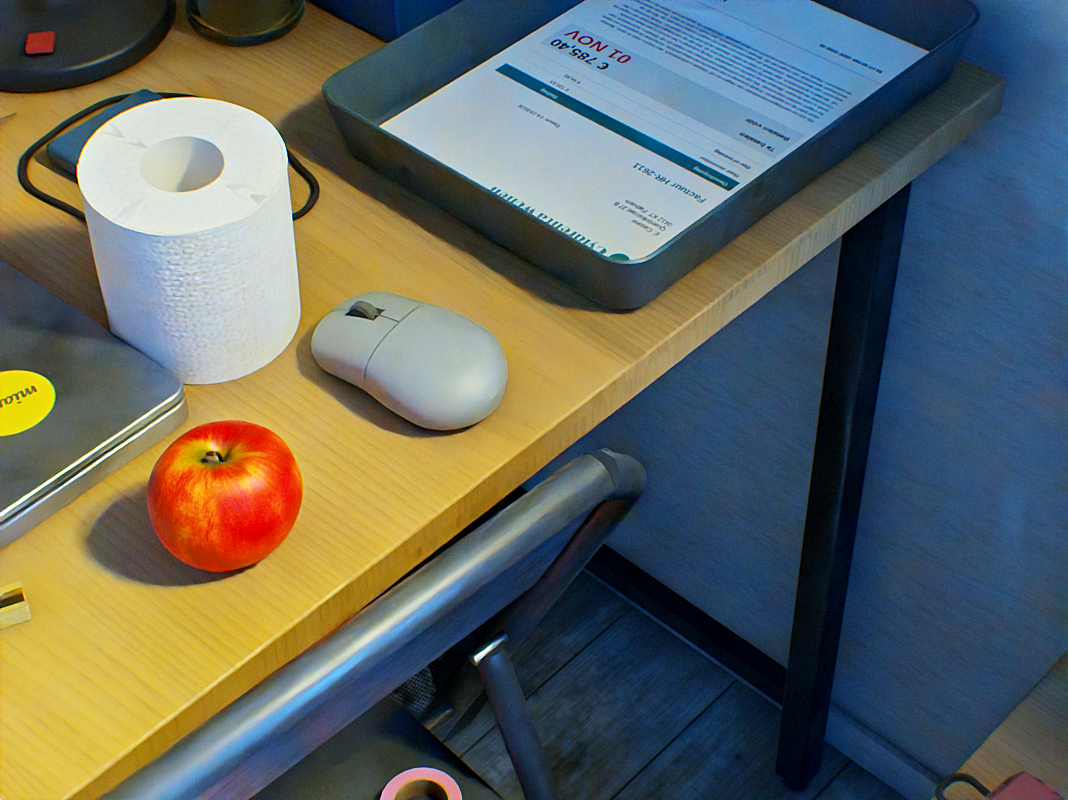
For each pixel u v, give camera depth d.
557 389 0.899
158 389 0.873
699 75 1.085
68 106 1.090
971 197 1.179
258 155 0.866
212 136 0.875
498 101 1.070
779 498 1.500
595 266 0.915
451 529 0.855
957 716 1.484
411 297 0.954
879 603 1.478
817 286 1.329
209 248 0.839
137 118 0.881
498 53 1.114
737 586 1.615
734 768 1.609
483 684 1.014
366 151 1.019
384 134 0.988
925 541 1.395
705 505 1.584
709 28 1.122
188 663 0.779
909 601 1.449
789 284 1.350
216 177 0.889
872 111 1.014
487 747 1.631
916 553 1.410
